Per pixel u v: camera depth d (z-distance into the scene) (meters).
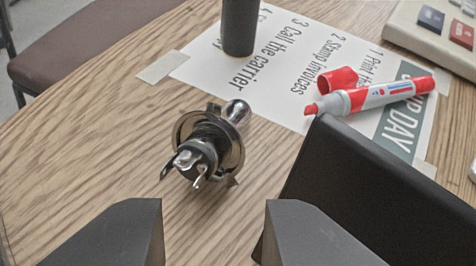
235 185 0.217
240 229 0.203
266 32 0.337
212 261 0.188
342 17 0.376
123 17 0.814
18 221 0.189
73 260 0.088
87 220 0.196
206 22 0.341
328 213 0.156
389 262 0.145
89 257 0.090
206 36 0.324
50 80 0.654
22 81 0.681
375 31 0.365
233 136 0.208
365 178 0.142
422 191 0.129
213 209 0.210
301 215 0.115
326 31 0.350
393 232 0.141
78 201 0.203
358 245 0.100
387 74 0.314
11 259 0.165
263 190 0.222
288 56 0.315
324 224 0.110
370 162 0.139
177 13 0.349
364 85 0.299
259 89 0.282
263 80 0.289
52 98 0.258
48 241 0.184
